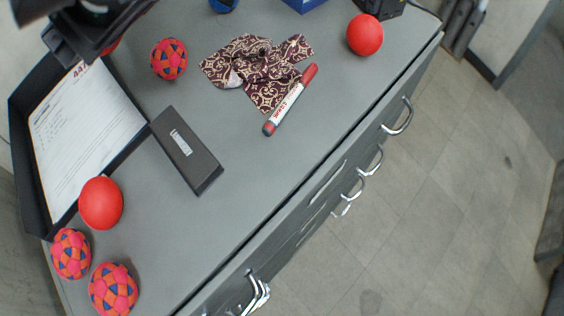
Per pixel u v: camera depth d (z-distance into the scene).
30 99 0.408
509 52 1.322
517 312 0.994
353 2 0.508
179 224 0.334
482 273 1.109
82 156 0.367
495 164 1.353
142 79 0.429
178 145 0.344
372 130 0.478
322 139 0.381
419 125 1.449
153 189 0.352
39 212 0.318
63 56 0.194
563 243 0.858
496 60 1.454
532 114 1.527
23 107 0.400
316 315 1.083
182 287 0.304
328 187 0.493
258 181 0.357
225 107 0.402
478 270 1.117
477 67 1.635
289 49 0.419
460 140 1.415
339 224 1.239
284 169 0.363
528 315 0.973
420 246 1.186
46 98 0.421
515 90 1.612
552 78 1.742
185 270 0.312
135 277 0.305
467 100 1.537
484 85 1.603
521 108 1.542
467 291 1.081
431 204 1.267
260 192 0.351
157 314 0.289
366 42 0.399
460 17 1.447
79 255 0.269
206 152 0.339
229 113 0.398
